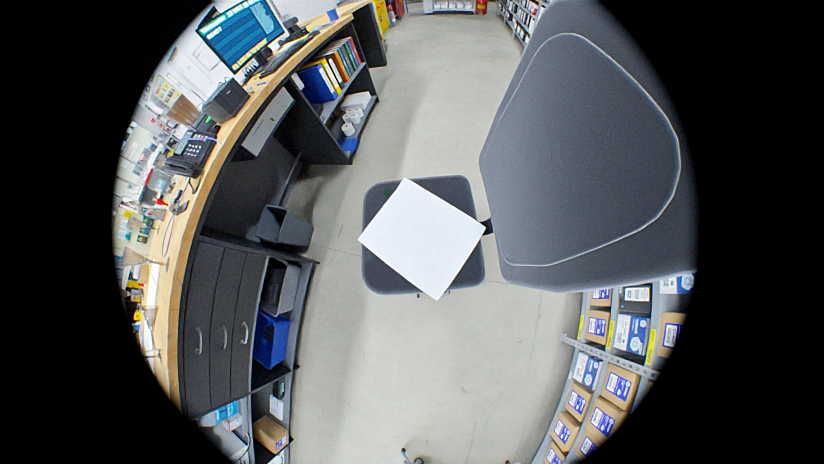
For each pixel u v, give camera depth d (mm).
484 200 1202
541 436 580
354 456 723
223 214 908
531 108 237
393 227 634
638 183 90
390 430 797
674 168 52
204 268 455
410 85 1759
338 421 852
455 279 546
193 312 387
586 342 631
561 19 107
